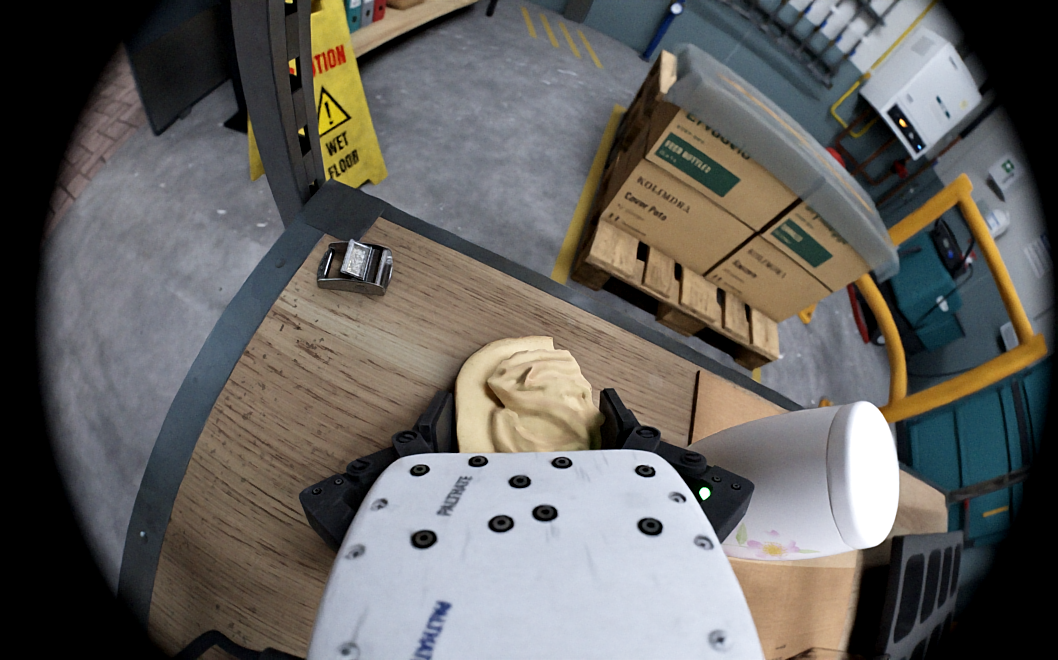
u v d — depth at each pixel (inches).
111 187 23.88
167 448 4.88
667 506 3.32
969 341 58.86
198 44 26.54
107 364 19.03
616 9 84.16
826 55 70.43
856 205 29.05
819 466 4.20
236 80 29.51
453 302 8.98
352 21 38.35
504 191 46.09
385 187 39.85
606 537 2.85
